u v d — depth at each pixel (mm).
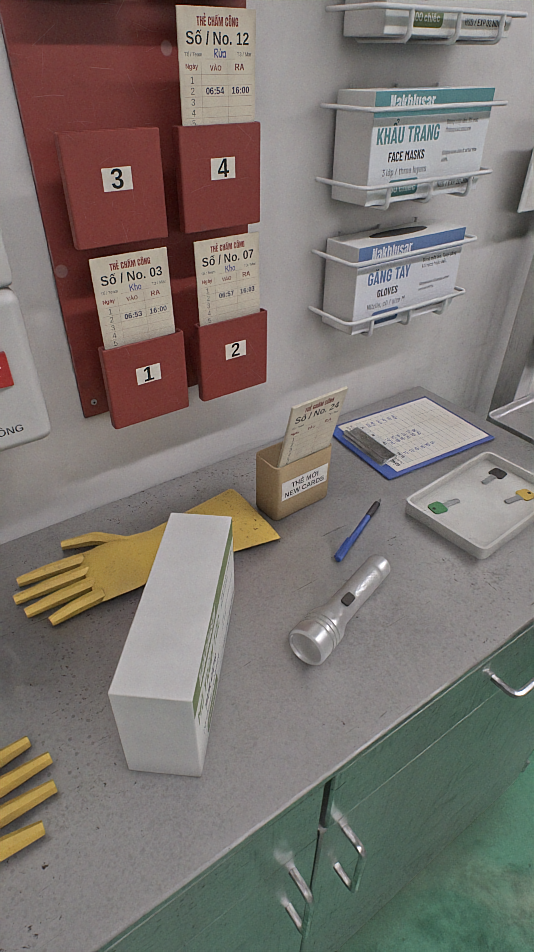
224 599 577
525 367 1128
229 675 581
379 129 666
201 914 497
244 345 716
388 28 606
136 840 459
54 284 618
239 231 706
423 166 732
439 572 699
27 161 547
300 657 593
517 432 1078
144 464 815
